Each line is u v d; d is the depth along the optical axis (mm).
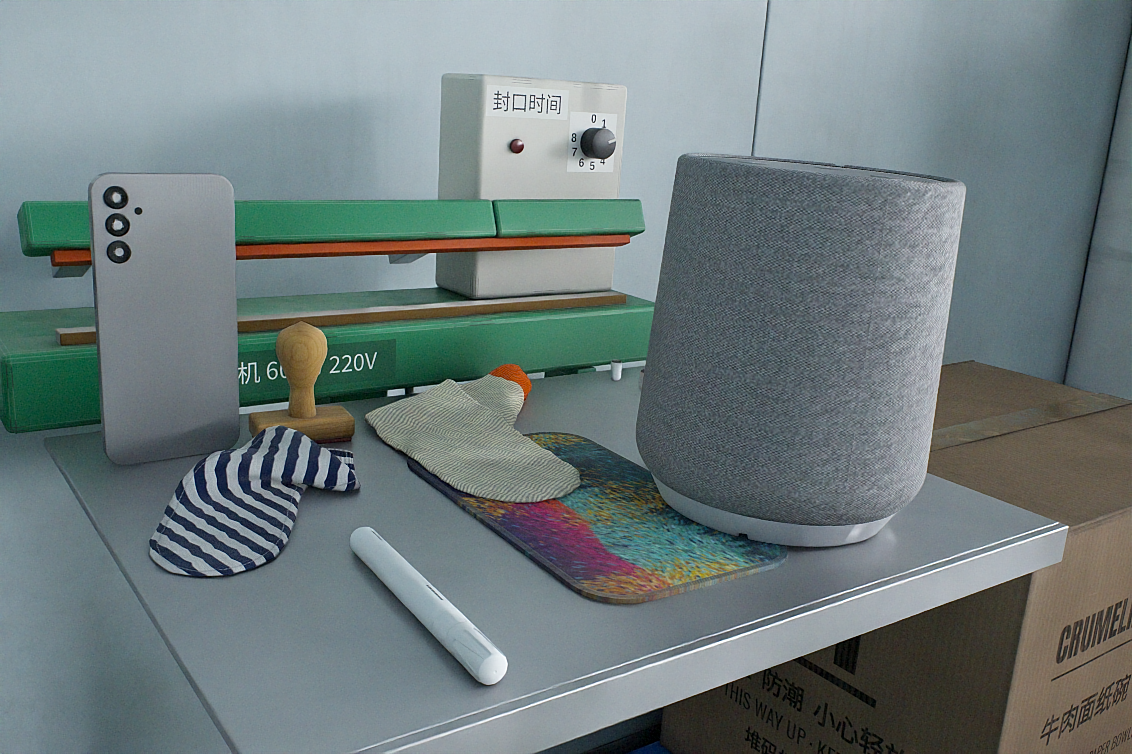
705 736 1306
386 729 374
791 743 1186
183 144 929
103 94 882
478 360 818
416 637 438
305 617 449
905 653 1046
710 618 471
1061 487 1062
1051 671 995
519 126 856
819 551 550
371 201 752
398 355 776
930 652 1022
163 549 499
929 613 1018
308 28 967
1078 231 1820
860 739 1104
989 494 1028
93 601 984
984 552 563
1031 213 1723
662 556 525
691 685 447
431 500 585
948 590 549
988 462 1123
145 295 590
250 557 496
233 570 483
